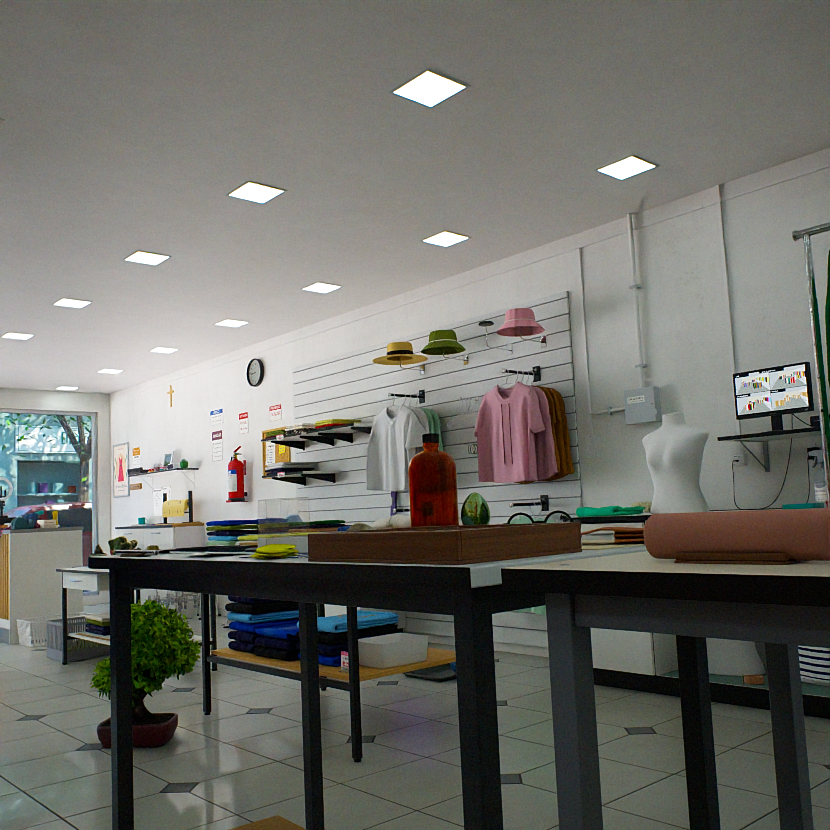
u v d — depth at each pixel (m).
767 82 3.326
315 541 1.258
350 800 2.728
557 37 2.939
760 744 3.130
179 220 4.555
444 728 3.578
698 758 1.335
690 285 4.505
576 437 5.020
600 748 3.179
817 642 0.726
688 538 0.890
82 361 8.312
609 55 3.073
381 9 2.728
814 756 2.955
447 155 3.880
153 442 9.447
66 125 3.415
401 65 3.078
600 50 3.036
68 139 3.540
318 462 7.022
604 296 4.921
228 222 4.621
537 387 4.990
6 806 2.816
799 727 1.233
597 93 3.355
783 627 0.749
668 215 4.606
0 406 9.587
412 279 5.927
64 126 3.423
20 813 2.741
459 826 2.461
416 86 3.230
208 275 5.601
